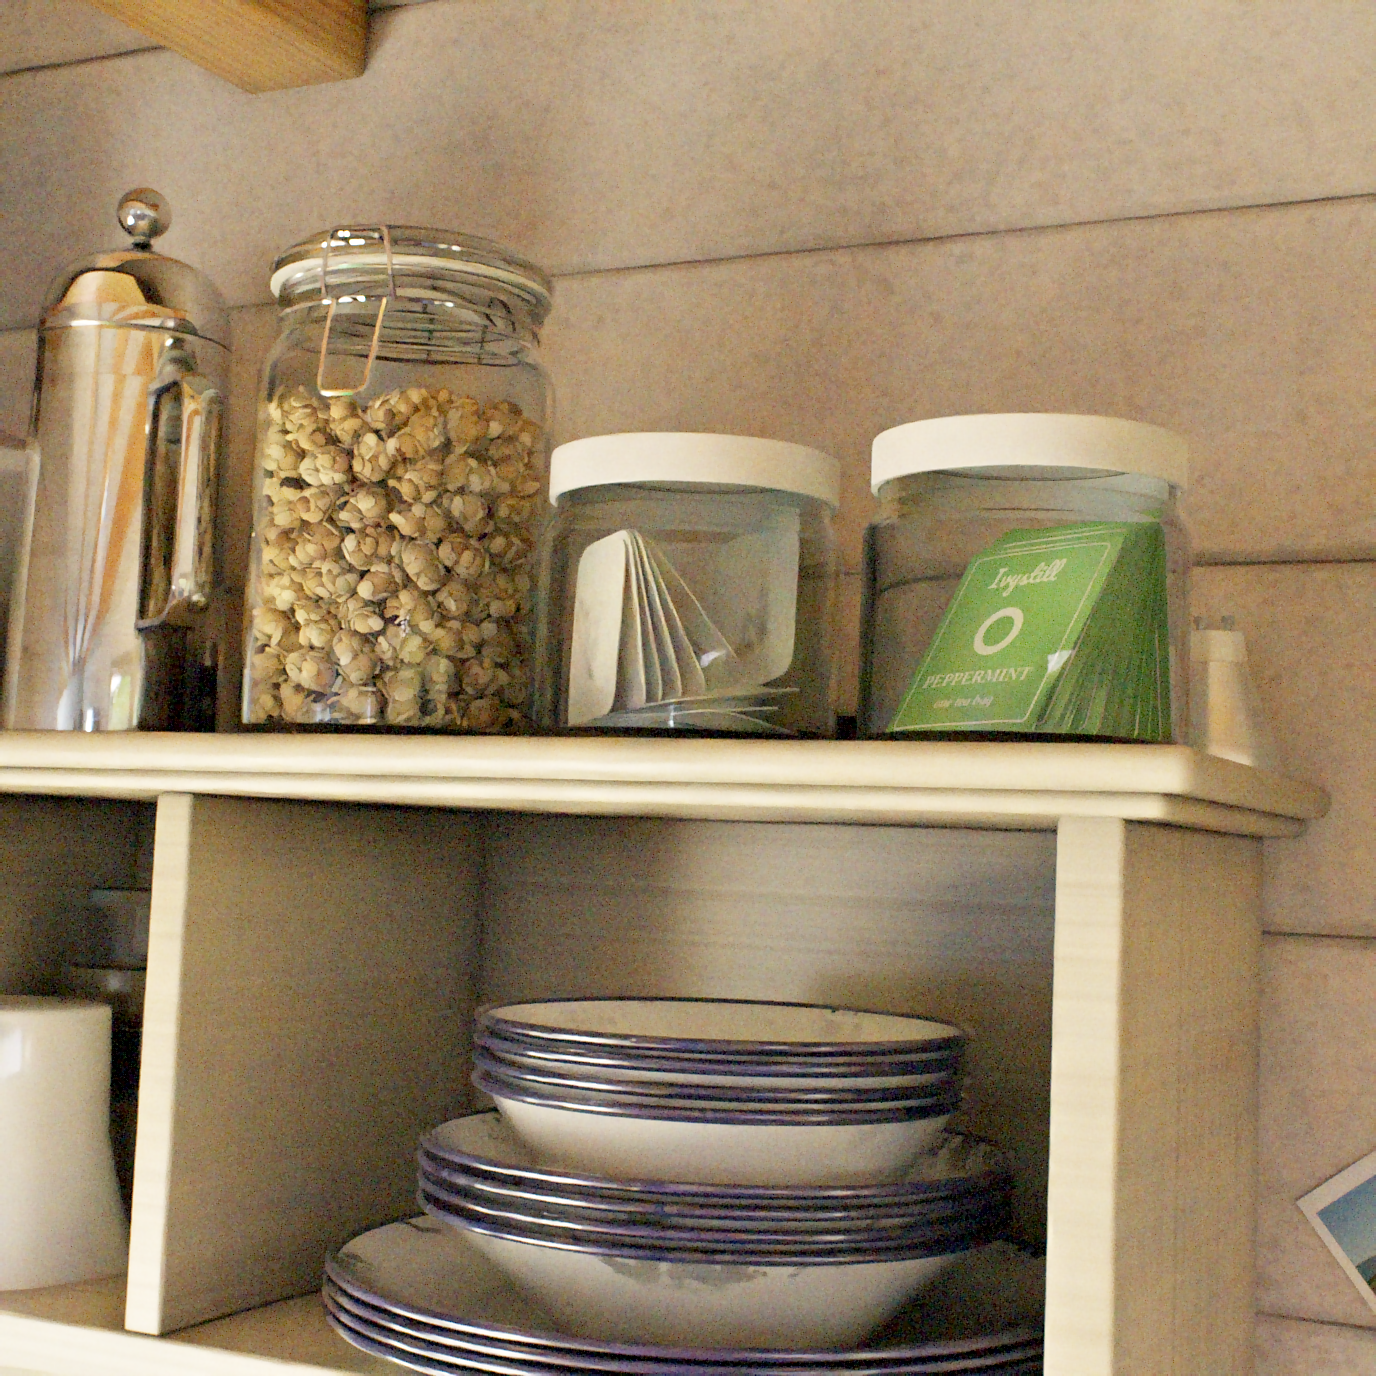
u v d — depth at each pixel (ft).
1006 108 2.788
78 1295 2.530
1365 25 2.590
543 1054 2.068
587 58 3.083
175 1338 2.333
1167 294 2.665
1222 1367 2.311
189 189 3.395
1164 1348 2.053
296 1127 2.567
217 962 2.429
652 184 3.016
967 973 2.650
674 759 2.026
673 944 2.834
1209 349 2.635
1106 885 1.912
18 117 3.576
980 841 2.659
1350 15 2.599
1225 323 2.629
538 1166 2.184
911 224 2.833
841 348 2.858
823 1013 2.501
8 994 3.000
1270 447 2.589
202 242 3.374
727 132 2.970
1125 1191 1.910
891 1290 2.067
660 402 2.973
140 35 3.470
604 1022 2.475
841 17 2.907
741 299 2.933
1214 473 2.616
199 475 2.516
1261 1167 2.514
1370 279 2.556
